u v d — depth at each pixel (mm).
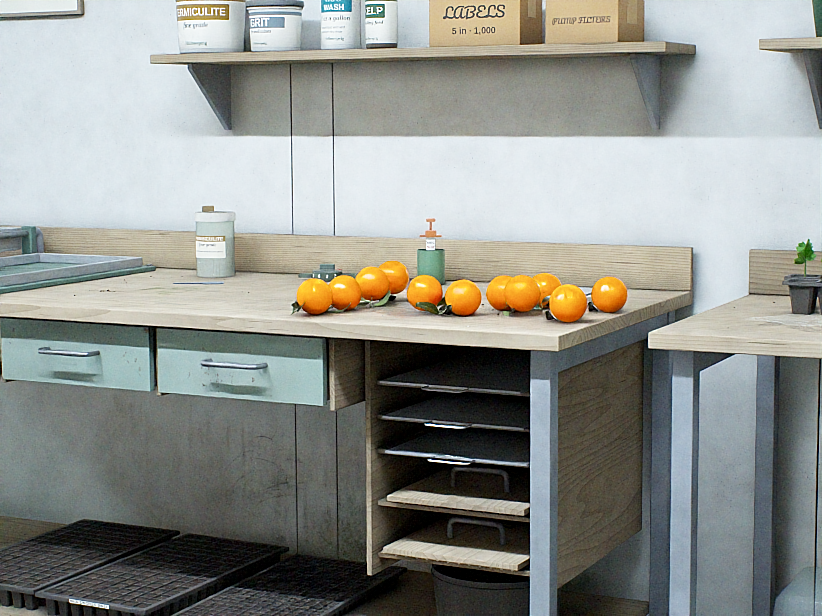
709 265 3367
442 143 3609
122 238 3987
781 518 3355
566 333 2744
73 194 4077
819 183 3249
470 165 3584
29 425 4219
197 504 4008
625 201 3434
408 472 3213
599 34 3232
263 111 3805
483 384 2994
